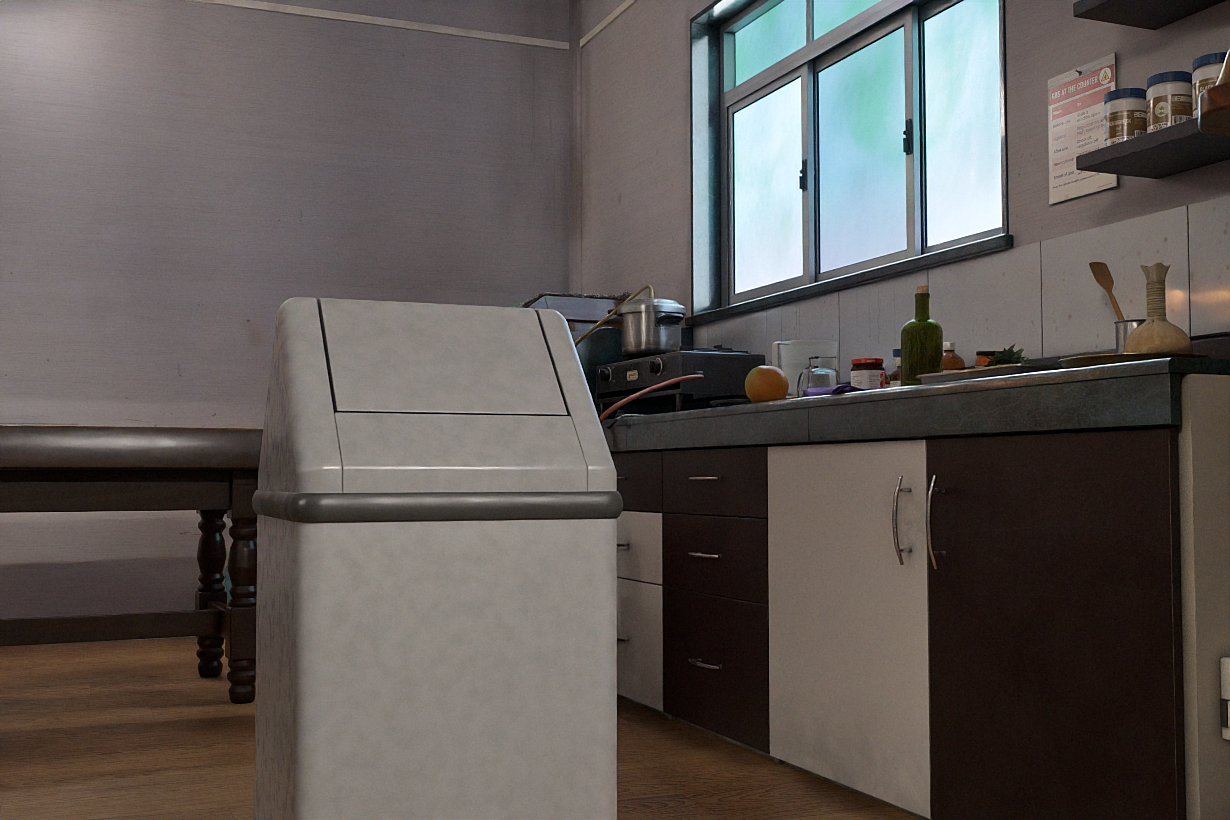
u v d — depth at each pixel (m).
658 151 5.182
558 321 1.586
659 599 3.489
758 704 2.977
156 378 5.274
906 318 3.610
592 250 5.832
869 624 2.567
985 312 3.295
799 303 4.145
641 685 3.590
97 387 5.188
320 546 1.315
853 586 2.622
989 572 2.233
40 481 3.526
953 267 3.418
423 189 5.728
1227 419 1.886
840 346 3.919
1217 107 1.195
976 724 2.259
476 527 1.376
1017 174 3.194
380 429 1.378
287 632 1.372
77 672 4.326
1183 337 1.997
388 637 1.337
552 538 1.407
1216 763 1.850
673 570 3.410
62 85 5.187
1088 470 2.019
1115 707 1.959
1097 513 1.999
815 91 4.370
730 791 2.675
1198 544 1.855
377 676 1.331
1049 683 2.092
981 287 3.311
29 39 5.149
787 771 2.855
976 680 2.261
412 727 1.342
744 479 3.056
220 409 5.363
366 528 1.333
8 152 5.102
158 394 5.274
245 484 3.738
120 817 2.479
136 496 3.633
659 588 3.490
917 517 2.426
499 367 1.498
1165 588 1.873
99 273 5.209
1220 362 1.886
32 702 3.750
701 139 4.898
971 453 2.283
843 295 3.908
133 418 5.234
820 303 4.028
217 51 5.420
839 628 2.667
